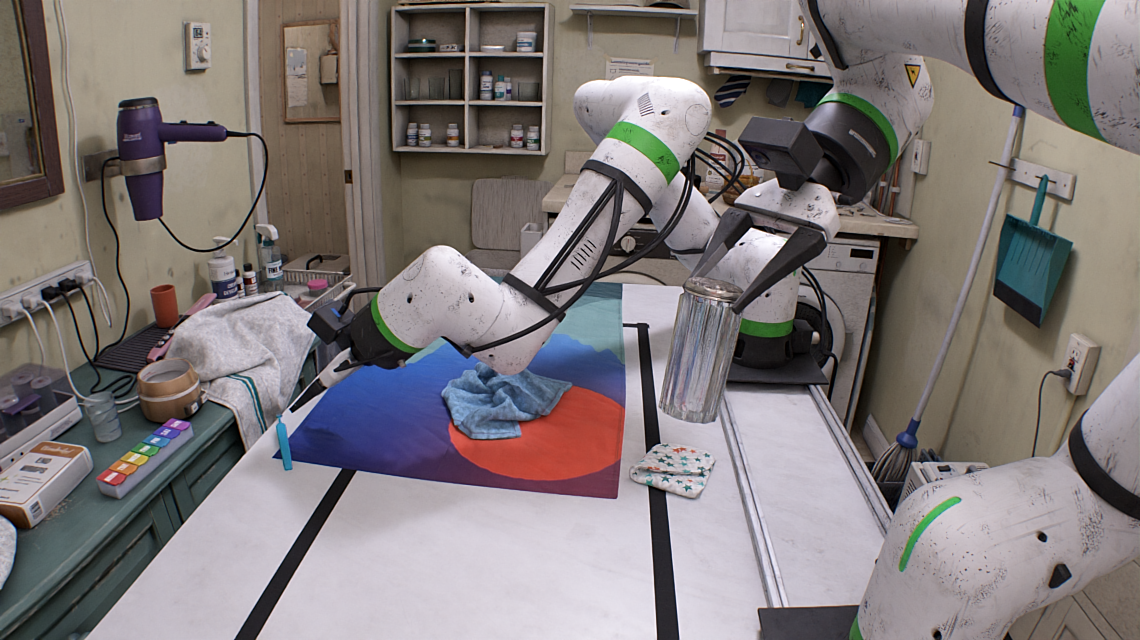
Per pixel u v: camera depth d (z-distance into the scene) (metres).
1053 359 1.250
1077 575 0.402
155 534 0.770
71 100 0.961
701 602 0.678
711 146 2.530
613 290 1.714
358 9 2.307
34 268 0.929
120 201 1.156
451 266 0.808
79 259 1.047
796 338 1.246
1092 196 1.121
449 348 1.320
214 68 1.431
